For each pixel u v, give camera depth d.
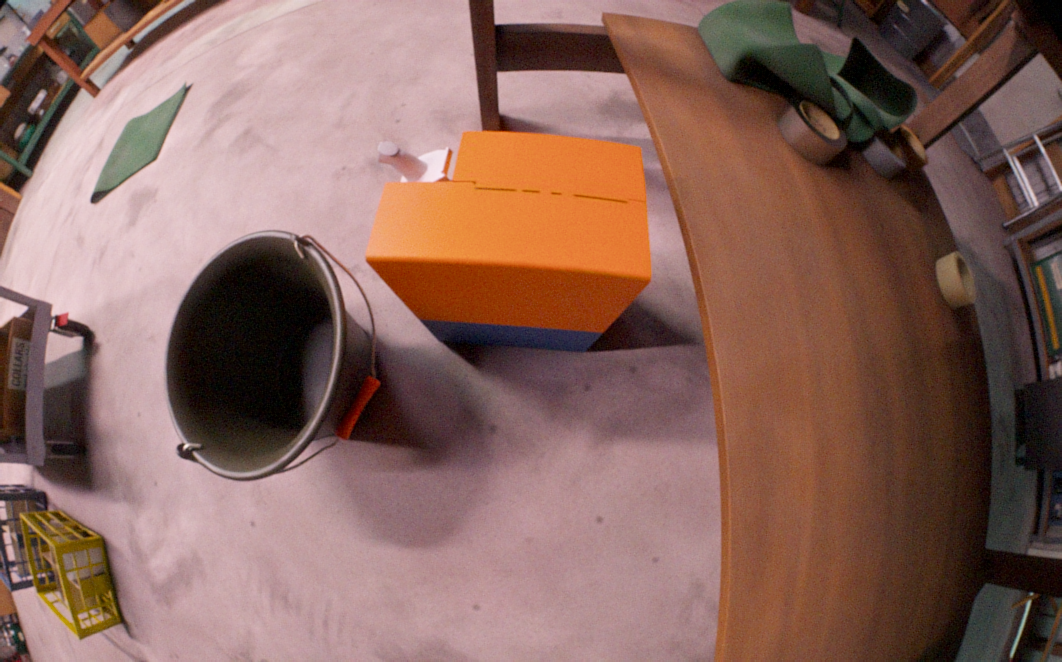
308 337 0.593
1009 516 0.493
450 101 0.701
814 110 0.361
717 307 0.337
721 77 0.407
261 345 0.535
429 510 0.552
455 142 0.677
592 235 0.291
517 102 0.700
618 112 0.700
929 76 1.013
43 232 0.690
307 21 0.811
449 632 0.512
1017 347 0.634
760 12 0.328
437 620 0.516
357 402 0.477
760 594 0.283
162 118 0.739
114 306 0.612
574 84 0.716
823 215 0.365
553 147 0.310
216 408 0.414
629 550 0.543
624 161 0.308
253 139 0.695
